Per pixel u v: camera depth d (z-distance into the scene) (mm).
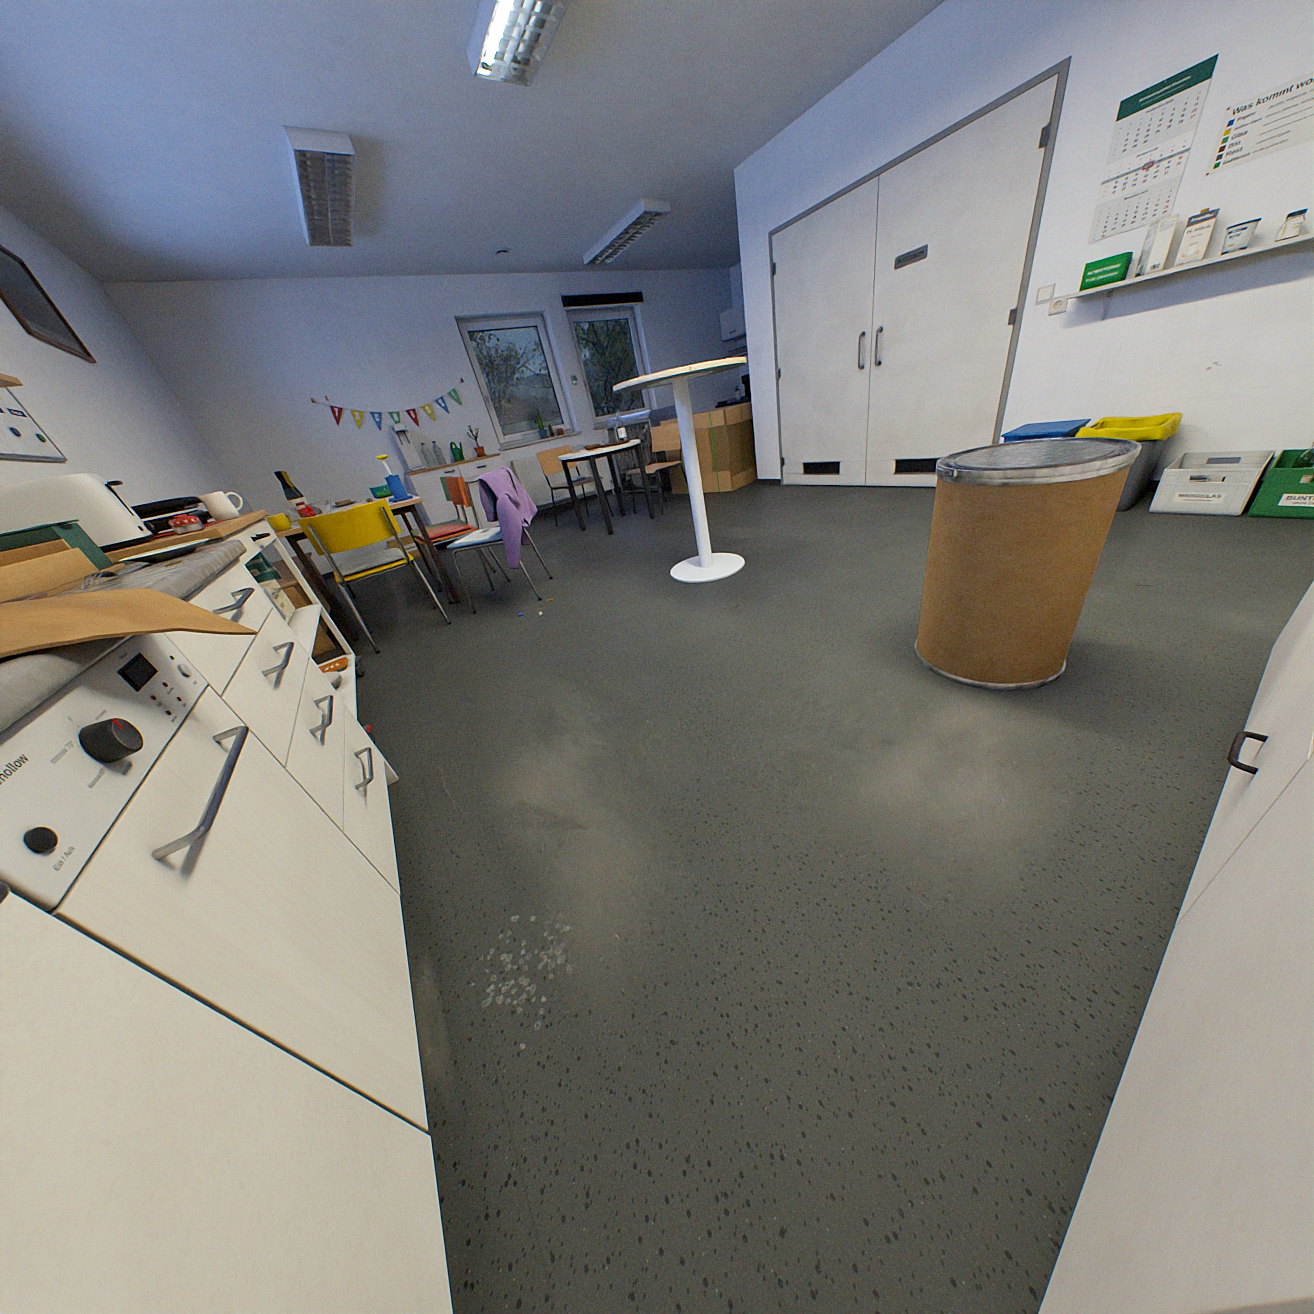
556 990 809
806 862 935
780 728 1317
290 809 681
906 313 3008
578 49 2114
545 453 4497
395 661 2322
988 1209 520
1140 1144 381
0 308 1807
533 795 1262
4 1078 241
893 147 2699
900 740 1187
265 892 526
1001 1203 522
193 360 3621
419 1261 460
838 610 1905
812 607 1976
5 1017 254
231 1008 400
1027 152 2277
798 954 788
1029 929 756
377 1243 421
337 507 3377
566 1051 727
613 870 1004
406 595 3455
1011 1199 523
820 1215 538
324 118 2204
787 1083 645
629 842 1062
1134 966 688
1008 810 954
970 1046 643
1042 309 2486
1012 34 2162
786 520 3323
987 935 760
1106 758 1022
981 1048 640
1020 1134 564
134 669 501
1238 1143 255
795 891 886
